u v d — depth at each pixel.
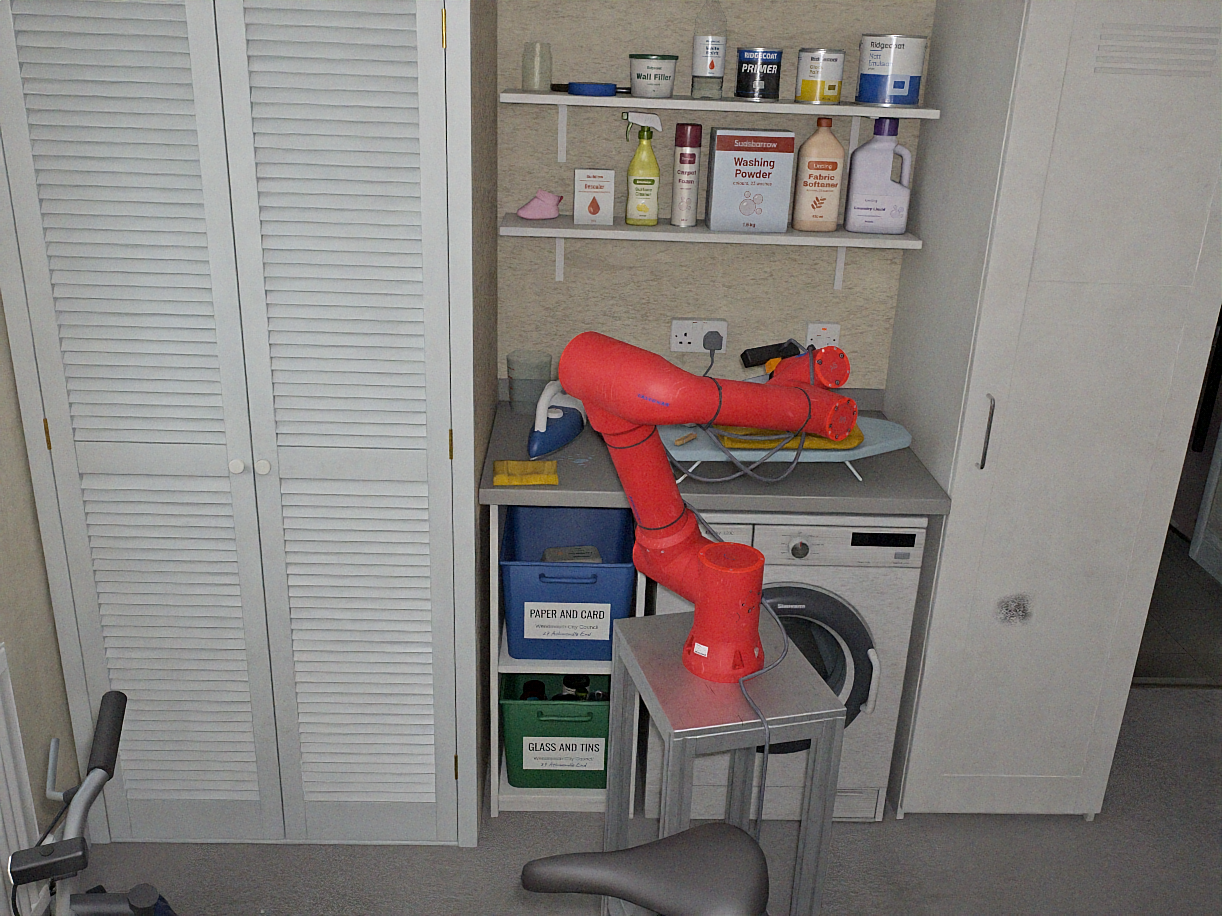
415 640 2.451
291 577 2.396
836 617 2.507
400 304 2.181
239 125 2.047
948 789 2.751
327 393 2.243
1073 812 2.788
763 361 2.197
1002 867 2.658
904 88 2.553
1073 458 2.445
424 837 2.643
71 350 2.191
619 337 2.941
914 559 2.507
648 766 2.693
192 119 2.054
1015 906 2.540
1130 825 2.822
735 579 1.892
